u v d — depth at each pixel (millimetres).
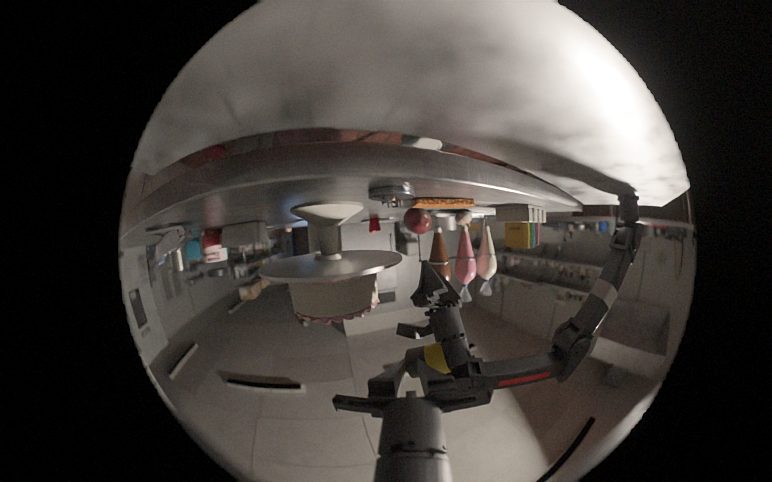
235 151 547
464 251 631
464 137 126
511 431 818
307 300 263
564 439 405
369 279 321
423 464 54
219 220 242
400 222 2527
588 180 173
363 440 918
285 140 1259
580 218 1151
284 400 1191
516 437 725
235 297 3966
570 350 211
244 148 566
